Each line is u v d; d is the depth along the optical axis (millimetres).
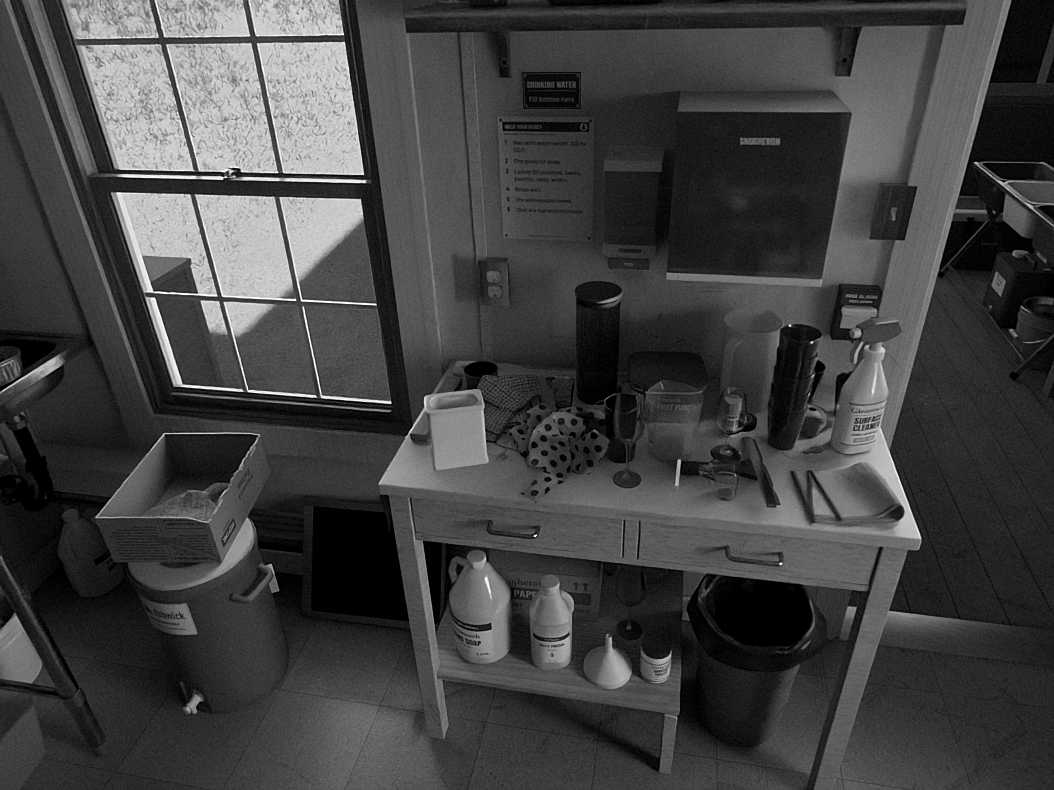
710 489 1469
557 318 1850
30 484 2407
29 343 2164
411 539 1599
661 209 1660
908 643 2182
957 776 1836
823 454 1558
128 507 1916
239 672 1987
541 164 1657
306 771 1898
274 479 2332
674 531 1453
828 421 1664
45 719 2052
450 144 1676
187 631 1865
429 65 1597
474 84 1595
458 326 1917
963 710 1991
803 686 2070
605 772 1872
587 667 1822
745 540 1430
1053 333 3407
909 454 2983
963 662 2123
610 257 1741
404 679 2130
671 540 1466
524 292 1831
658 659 1759
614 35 1497
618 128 1588
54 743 1988
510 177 1685
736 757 1896
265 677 2061
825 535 1364
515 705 2045
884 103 1467
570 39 1517
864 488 1425
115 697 2106
